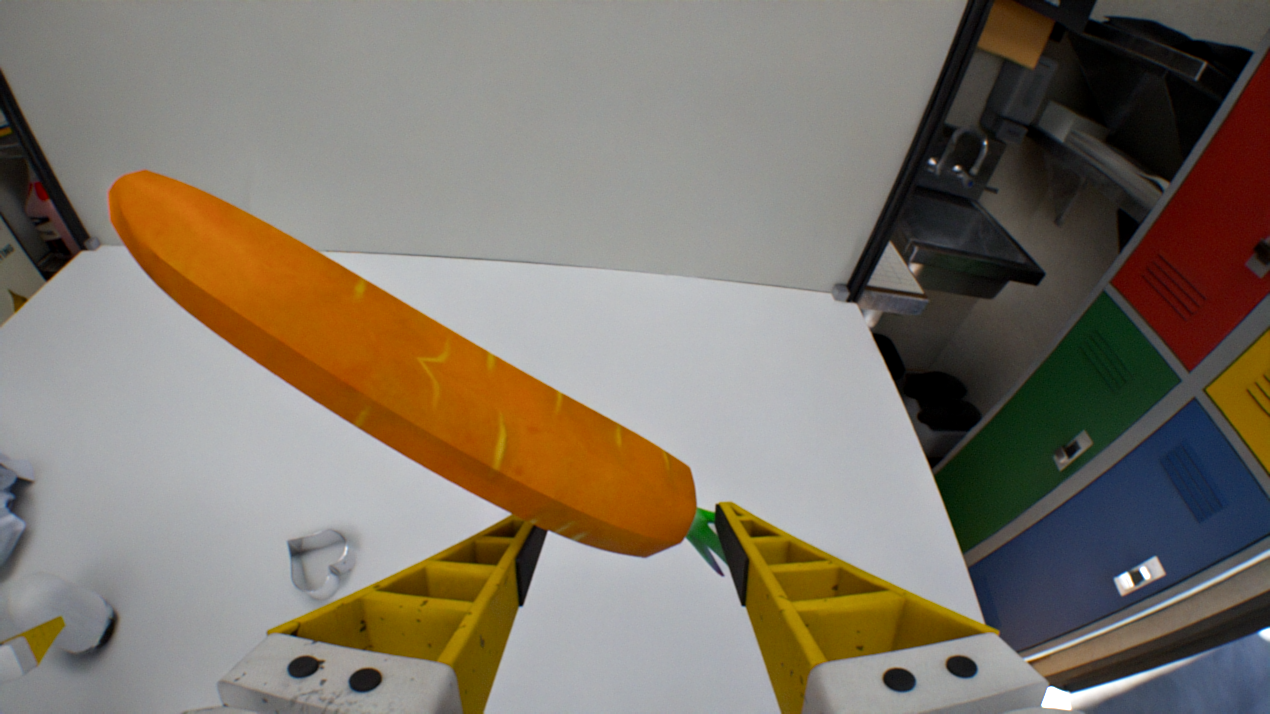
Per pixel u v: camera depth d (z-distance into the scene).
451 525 0.381
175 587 0.291
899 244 0.998
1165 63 0.562
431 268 0.617
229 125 0.477
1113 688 0.983
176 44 0.396
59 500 0.307
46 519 0.291
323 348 0.067
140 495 0.336
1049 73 0.879
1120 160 0.790
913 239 0.957
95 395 0.396
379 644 0.073
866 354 0.593
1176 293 0.616
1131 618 0.649
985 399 1.465
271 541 0.340
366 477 0.399
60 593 0.210
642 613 0.349
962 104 1.050
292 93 0.460
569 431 0.096
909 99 0.472
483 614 0.072
